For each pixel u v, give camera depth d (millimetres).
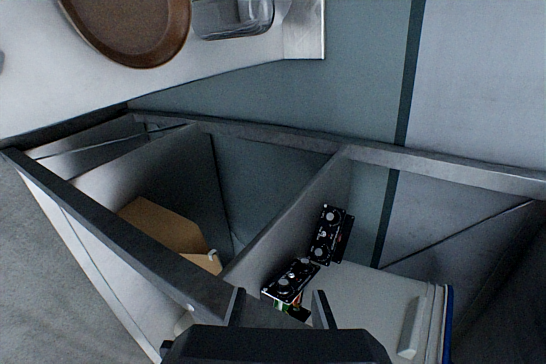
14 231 773
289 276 354
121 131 906
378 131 513
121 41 254
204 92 733
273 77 588
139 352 1348
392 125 491
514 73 346
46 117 219
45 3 199
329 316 154
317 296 179
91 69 241
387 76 452
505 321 425
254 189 813
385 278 485
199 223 837
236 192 871
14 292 807
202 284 248
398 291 453
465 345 567
